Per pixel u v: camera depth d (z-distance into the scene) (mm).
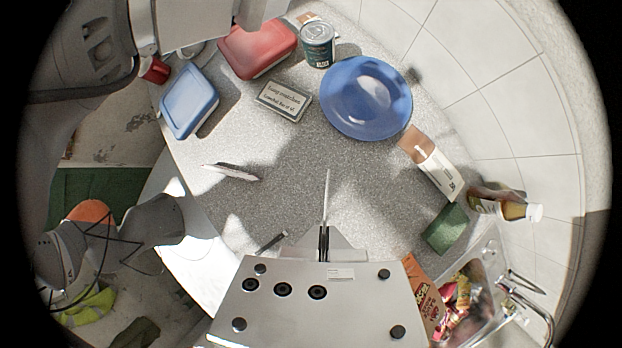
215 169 362
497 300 322
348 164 376
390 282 71
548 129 101
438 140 353
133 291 811
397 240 368
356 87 364
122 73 58
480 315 385
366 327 51
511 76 128
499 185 282
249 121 396
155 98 433
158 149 852
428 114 354
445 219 322
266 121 392
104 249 250
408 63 337
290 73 384
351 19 362
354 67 359
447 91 291
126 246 347
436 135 353
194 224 608
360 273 78
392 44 329
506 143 210
